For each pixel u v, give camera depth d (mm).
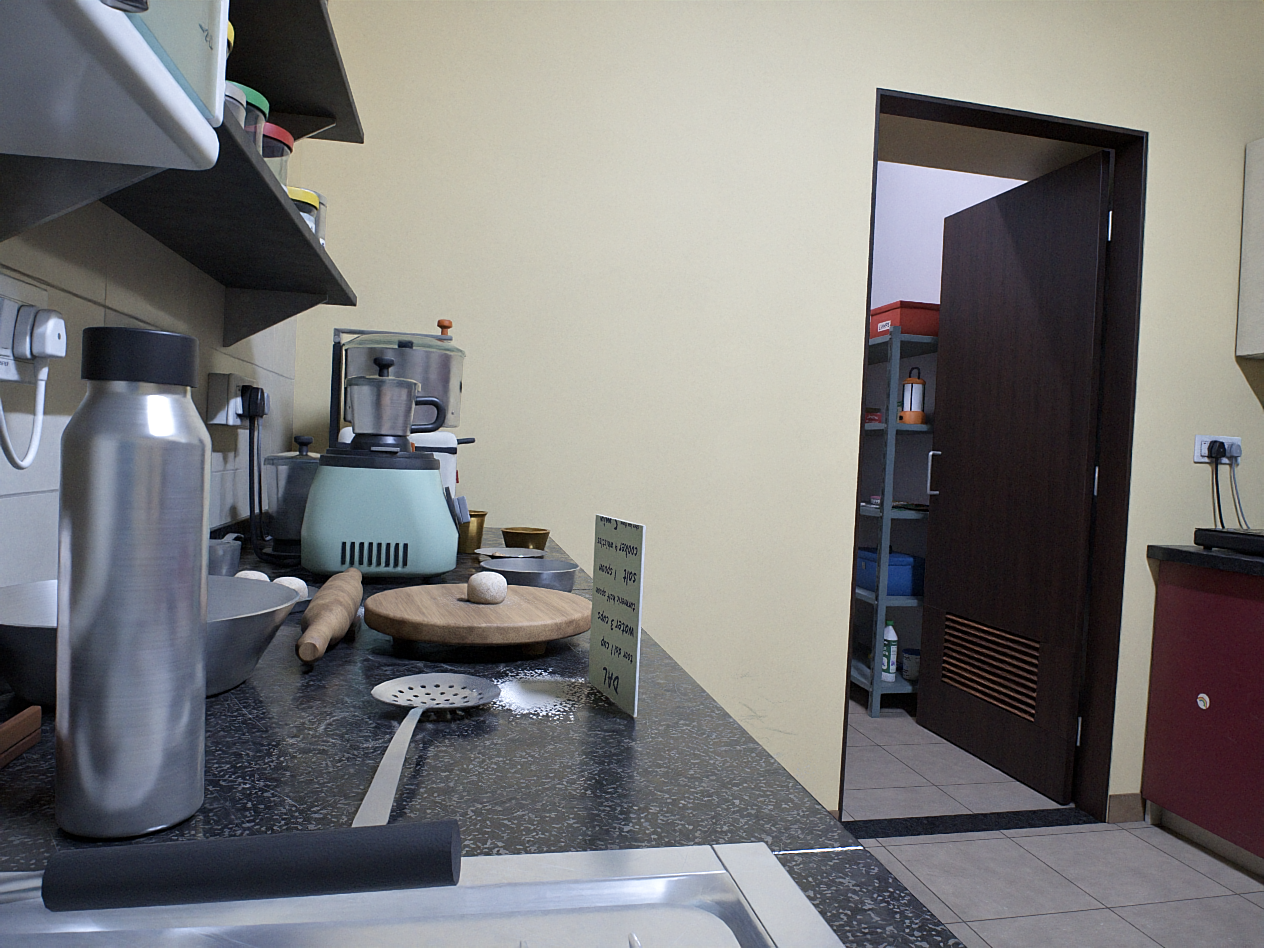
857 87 2337
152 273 1085
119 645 413
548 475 2204
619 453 2239
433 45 2103
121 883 268
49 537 833
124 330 415
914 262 4113
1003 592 3043
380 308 2102
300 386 2071
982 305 3221
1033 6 2439
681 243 2252
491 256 2153
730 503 2307
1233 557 2287
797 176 2311
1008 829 2526
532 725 634
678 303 2256
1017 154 2979
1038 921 2007
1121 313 2609
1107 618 2618
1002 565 3055
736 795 520
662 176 2234
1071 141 2610
